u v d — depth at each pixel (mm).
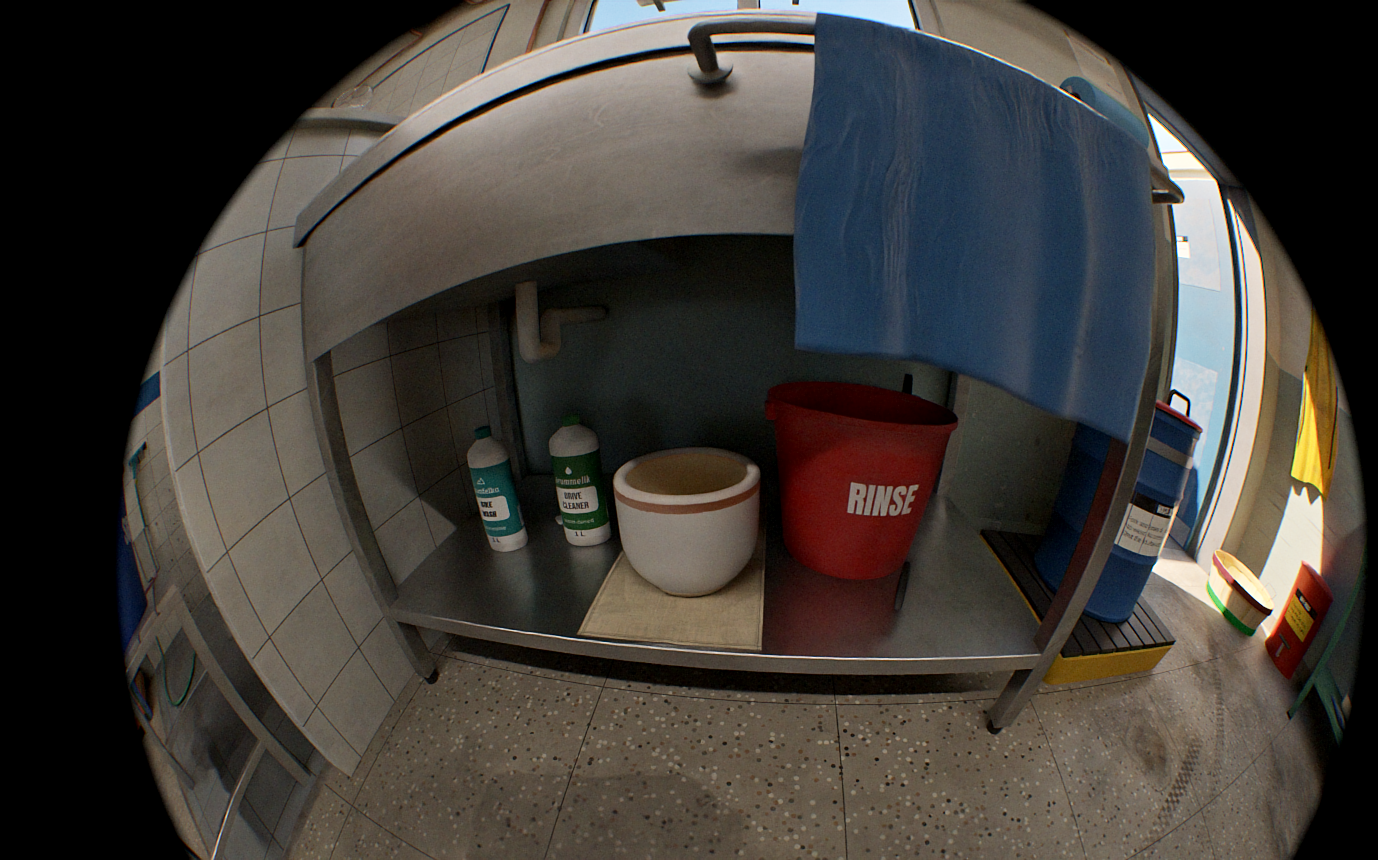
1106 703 580
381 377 486
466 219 212
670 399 883
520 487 912
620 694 665
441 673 657
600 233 236
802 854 440
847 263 171
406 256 222
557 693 655
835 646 496
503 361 778
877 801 500
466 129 146
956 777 517
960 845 420
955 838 431
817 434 494
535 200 213
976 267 158
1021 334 177
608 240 240
